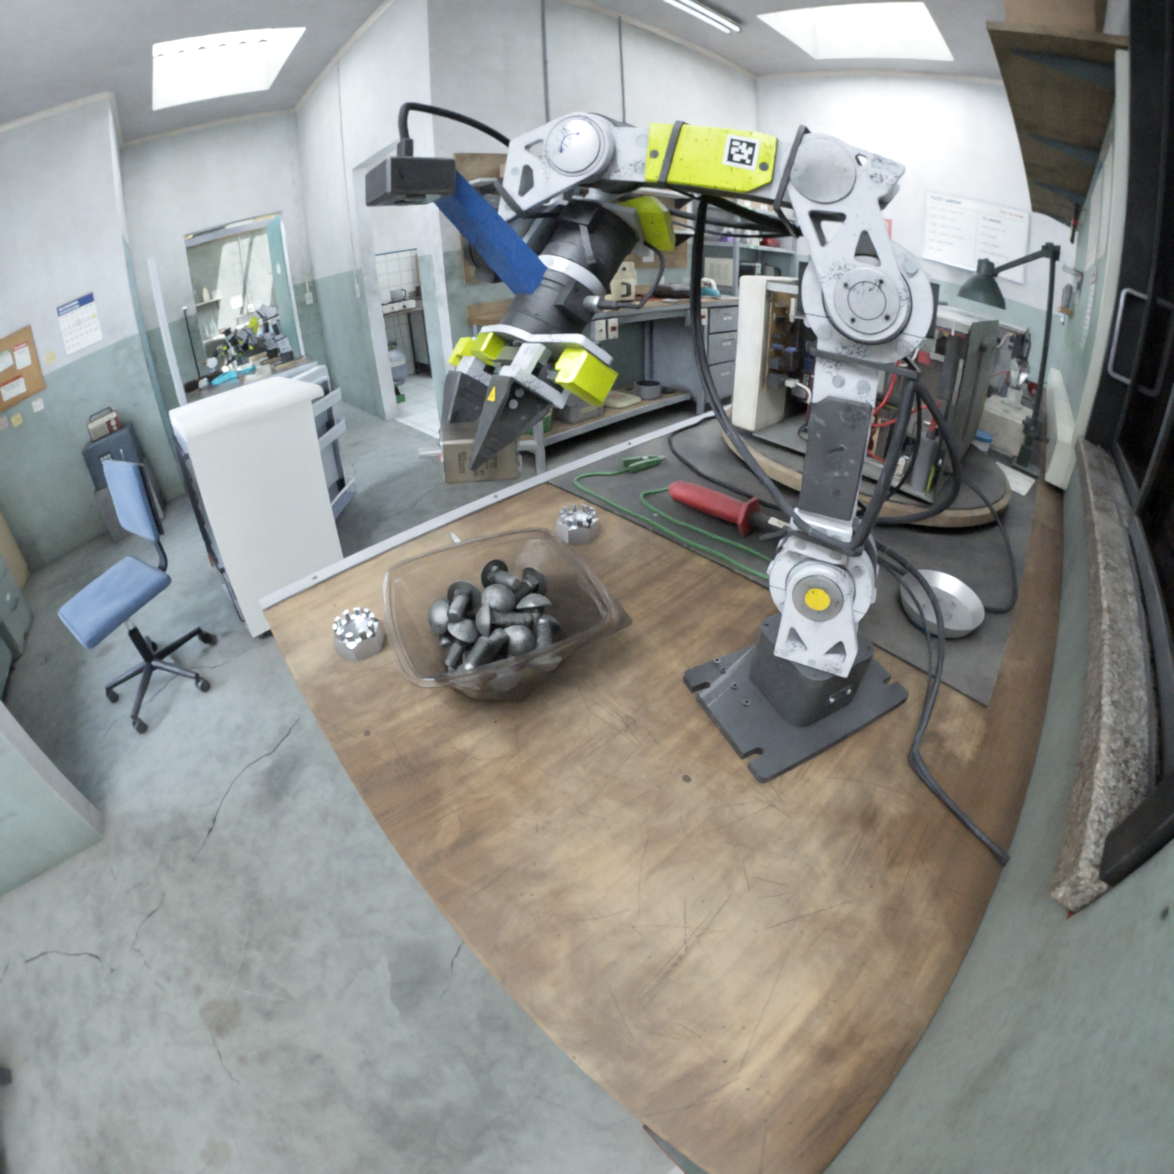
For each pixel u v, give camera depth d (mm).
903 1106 133
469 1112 646
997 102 1878
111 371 2465
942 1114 102
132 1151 353
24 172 1285
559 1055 764
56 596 2193
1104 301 513
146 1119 436
